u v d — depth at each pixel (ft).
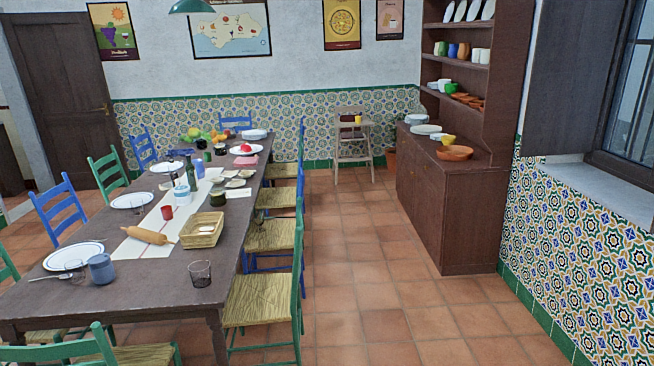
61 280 6.076
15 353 4.242
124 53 15.750
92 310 5.363
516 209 8.770
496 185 8.974
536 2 7.674
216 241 6.898
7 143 16.226
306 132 17.220
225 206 8.362
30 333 6.481
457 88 11.090
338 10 15.496
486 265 9.758
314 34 15.804
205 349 7.937
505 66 8.014
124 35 15.512
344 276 10.016
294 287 6.302
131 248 6.878
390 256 10.786
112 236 7.337
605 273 6.222
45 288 5.904
